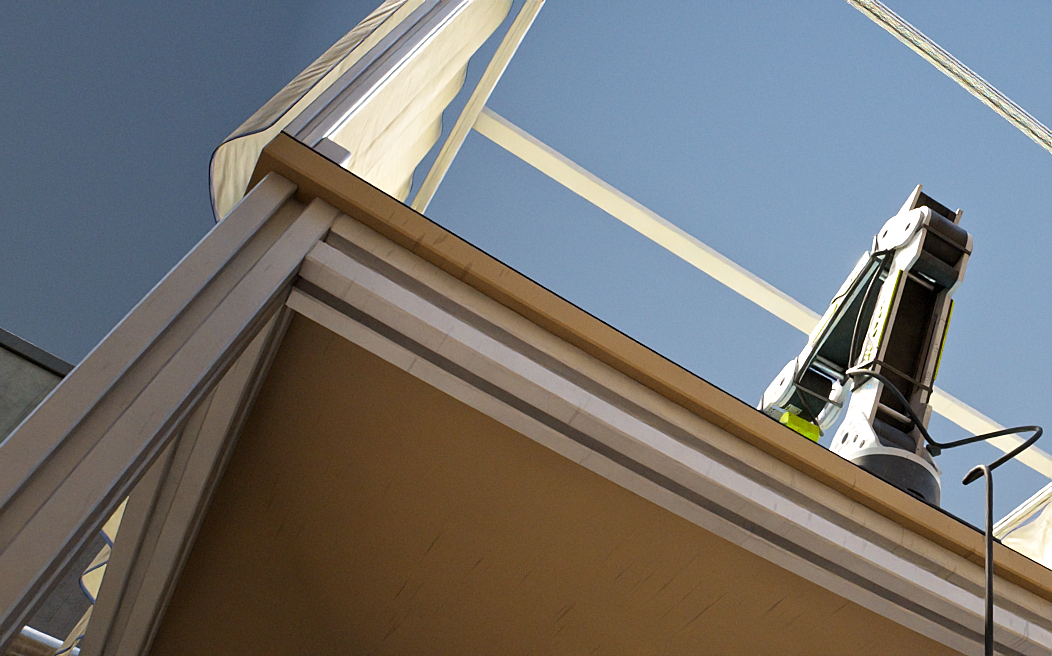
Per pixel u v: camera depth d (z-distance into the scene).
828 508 0.718
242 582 0.823
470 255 0.623
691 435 0.675
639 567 0.792
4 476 0.382
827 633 0.842
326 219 0.575
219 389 0.615
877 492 0.744
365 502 0.752
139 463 0.437
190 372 0.465
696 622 0.836
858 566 0.711
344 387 0.677
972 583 0.769
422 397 0.682
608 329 0.666
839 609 0.821
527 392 0.613
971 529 0.788
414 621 0.849
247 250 0.538
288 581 0.819
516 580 0.807
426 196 1.493
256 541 0.786
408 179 1.472
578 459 0.649
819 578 0.720
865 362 0.974
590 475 0.727
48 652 1.016
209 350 0.478
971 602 0.750
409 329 0.583
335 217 0.581
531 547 0.780
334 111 0.615
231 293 0.505
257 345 0.592
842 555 0.704
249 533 0.780
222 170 0.610
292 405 0.689
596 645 0.862
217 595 0.836
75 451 0.416
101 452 0.415
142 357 0.459
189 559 0.805
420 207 1.505
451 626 0.851
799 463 0.716
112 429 0.424
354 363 0.663
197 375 0.466
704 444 0.680
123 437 0.425
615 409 0.641
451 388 0.612
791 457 0.713
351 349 0.656
